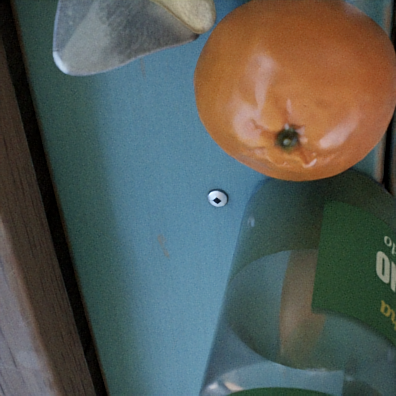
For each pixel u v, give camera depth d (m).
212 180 0.291
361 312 0.223
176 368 0.367
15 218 0.267
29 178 0.276
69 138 0.292
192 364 0.363
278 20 0.209
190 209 0.302
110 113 0.281
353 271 0.234
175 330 0.349
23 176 0.271
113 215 0.312
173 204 0.302
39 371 0.305
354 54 0.206
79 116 0.284
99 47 0.197
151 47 0.211
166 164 0.290
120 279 0.335
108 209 0.311
